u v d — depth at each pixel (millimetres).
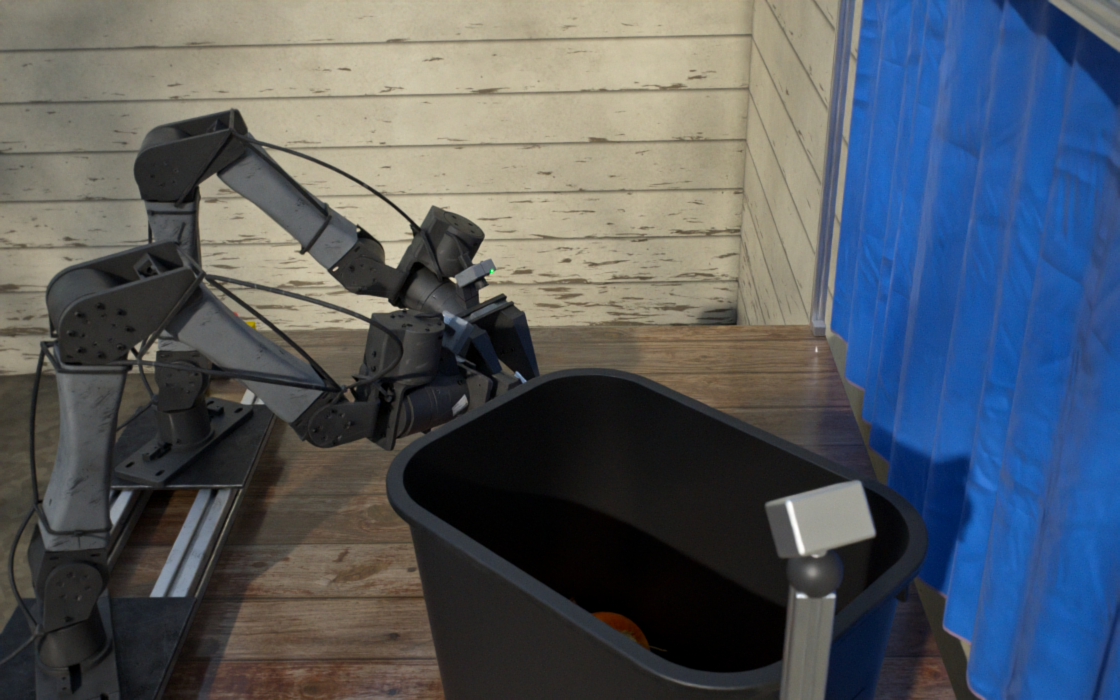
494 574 808
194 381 1481
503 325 1480
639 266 3446
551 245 3418
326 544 1449
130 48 3156
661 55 3143
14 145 3295
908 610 1323
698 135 3249
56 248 3448
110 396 1084
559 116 3229
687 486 1011
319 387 1159
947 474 1280
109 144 3289
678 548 1045
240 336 1123
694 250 3419
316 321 3553
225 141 1342
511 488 1029
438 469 958
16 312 3554
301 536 1464
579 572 1115
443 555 874
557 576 1109
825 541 579
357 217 3385
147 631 1256
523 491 1042
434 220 1445
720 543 1005
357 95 3209
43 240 3436
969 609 1257
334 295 3509
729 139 3253
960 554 1242
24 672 1209
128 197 3366
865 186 1608
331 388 1179
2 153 3307
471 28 3116
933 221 1301
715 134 3247
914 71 1410
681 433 995
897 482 1462
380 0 3084
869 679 850
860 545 899
